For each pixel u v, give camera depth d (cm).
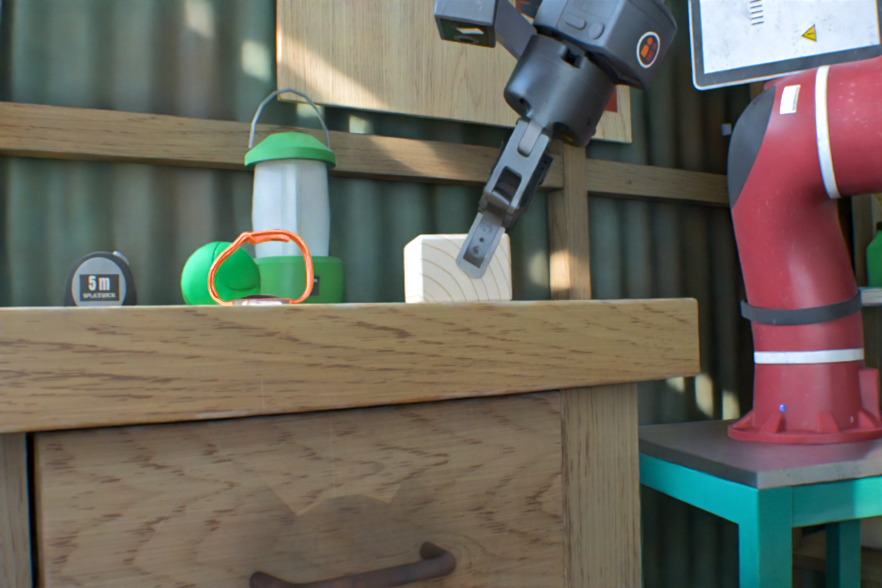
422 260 63.5
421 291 63.4
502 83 125.0
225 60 108.9
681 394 151.7
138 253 101.1
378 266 118.9
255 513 42.8
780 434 99.9
